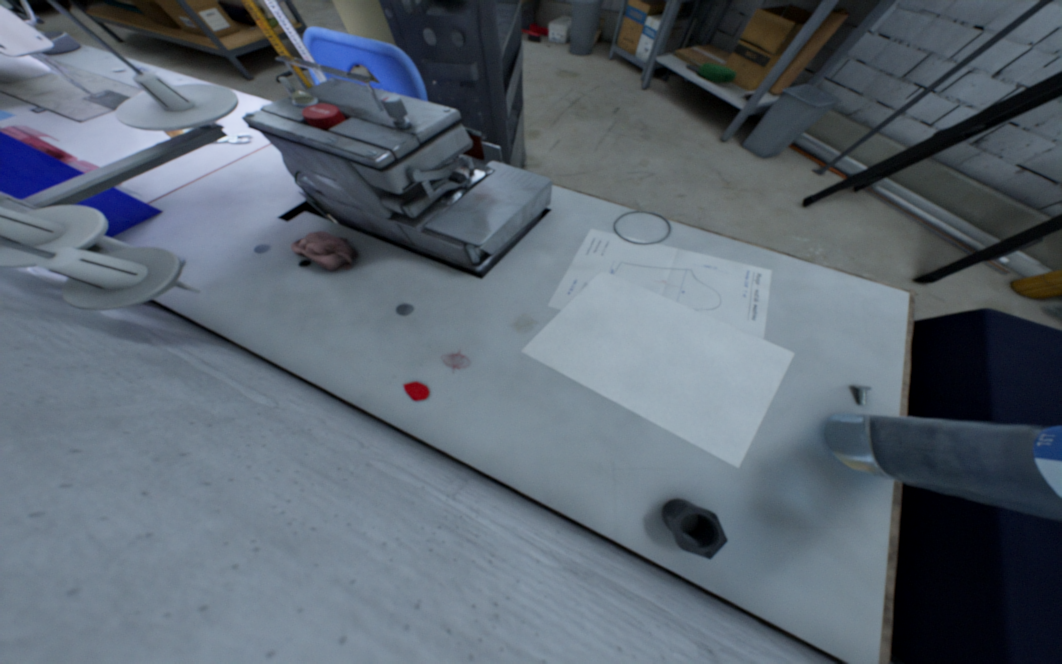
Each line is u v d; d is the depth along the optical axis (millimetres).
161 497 101
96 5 2665
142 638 65
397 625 93
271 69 2123
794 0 1533
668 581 216
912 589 226
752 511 235
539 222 391
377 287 335
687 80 2128
